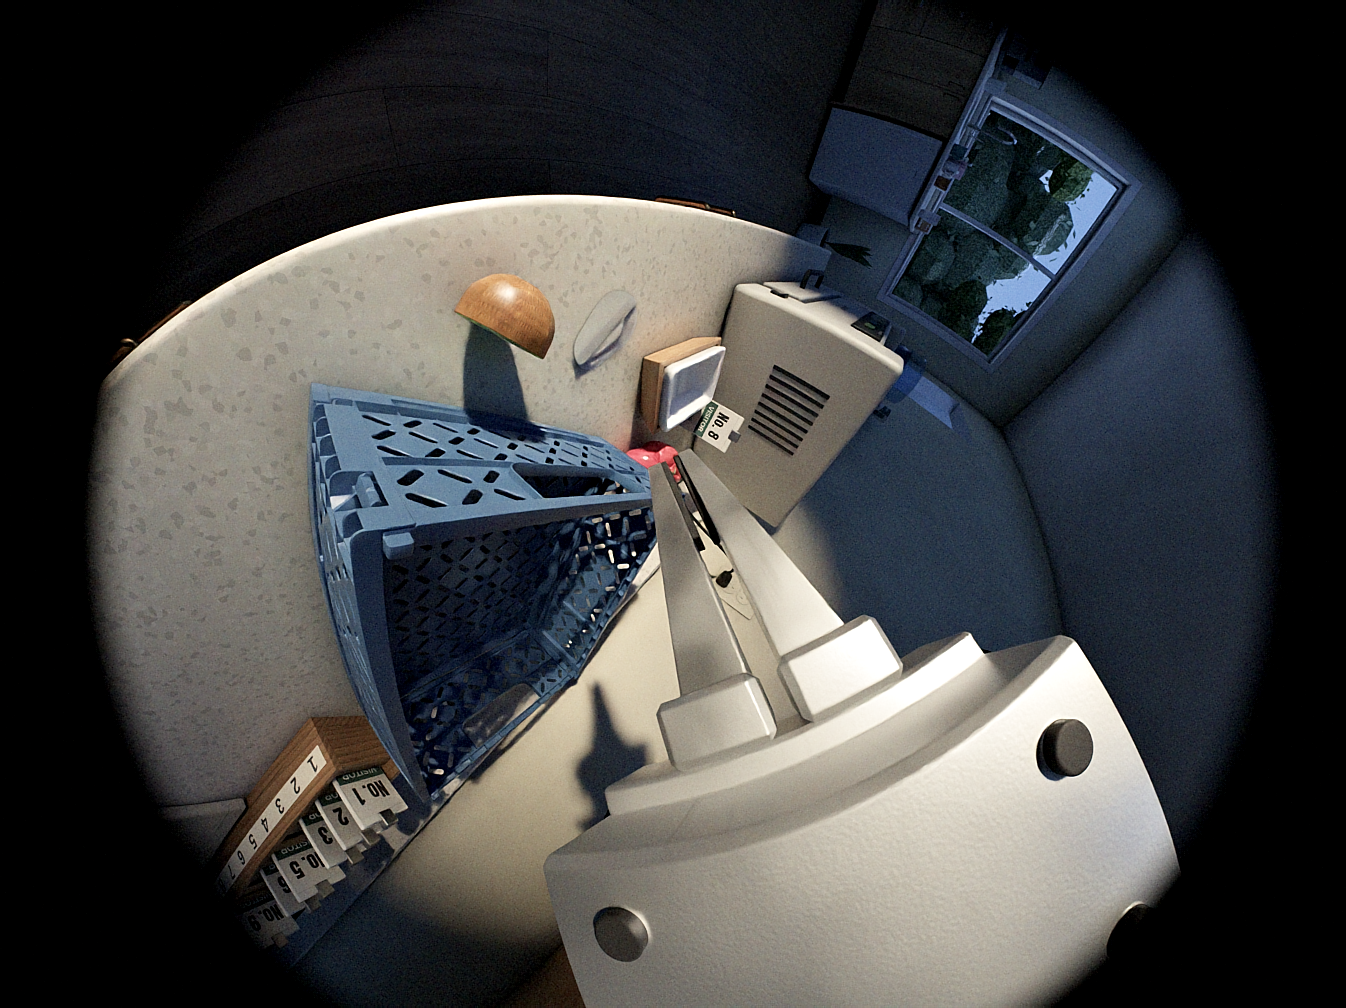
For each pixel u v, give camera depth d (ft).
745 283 1.033
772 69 1.494
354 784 0.403
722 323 1.129
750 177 3.180
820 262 1.484
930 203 3.548
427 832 0.799
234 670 0.199
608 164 1.838
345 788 0.368
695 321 0.969
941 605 2.123
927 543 2.507
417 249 0.239
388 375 0.325
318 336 0.199
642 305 0.714
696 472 0.252
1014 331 4.372
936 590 2.204
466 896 0.670
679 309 0.850
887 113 2.059
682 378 1.039
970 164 2.291
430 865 0.705
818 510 2.418
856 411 1.024
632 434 1.161
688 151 2.211
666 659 1.579
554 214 0.356
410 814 0.753
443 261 0.282
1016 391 5.099
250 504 0.199
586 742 1.265
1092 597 2.051
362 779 0.438
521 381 0.578
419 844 0.748
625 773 1.216
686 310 0.882
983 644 1.974
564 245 0.420
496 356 0.484
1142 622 1.233
